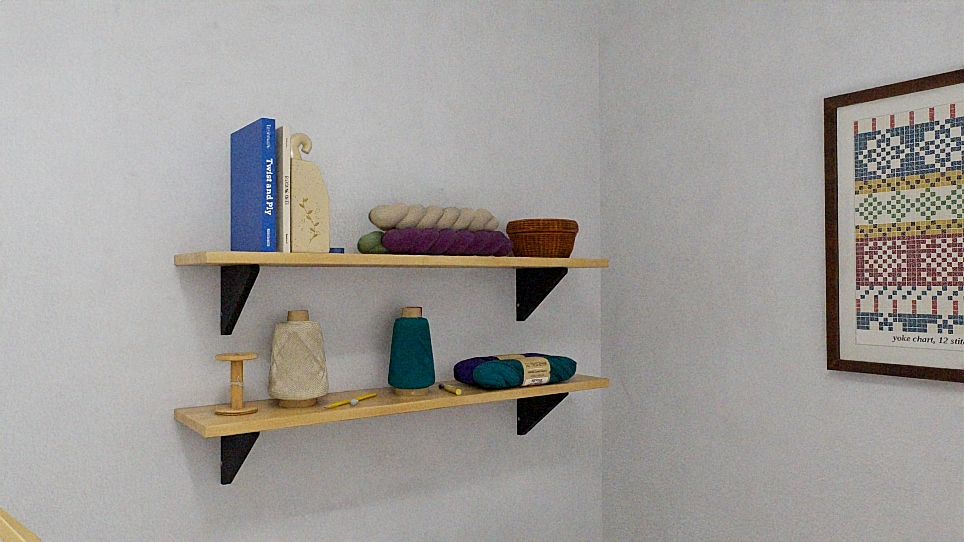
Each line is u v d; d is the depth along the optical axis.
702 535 1.710
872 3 1.400
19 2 1.197
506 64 1.798
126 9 1.292
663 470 1.804
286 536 1.451
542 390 1.582
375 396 1.456
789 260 1.536
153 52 1.318
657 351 1.820
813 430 1.492
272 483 1.436
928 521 1.317
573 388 1.636
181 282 1.341
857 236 1.407
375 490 1.569
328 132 1.516
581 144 1.945
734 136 1.645
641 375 1.862
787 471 1.538
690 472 1.738
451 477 1.685
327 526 1.503
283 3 1.463
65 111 1.234
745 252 1.621
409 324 1.466
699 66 1.722
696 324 1.726
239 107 1.408
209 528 1.364
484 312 1.748
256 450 1.418
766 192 1.580
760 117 1.592
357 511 1.543
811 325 1.496
